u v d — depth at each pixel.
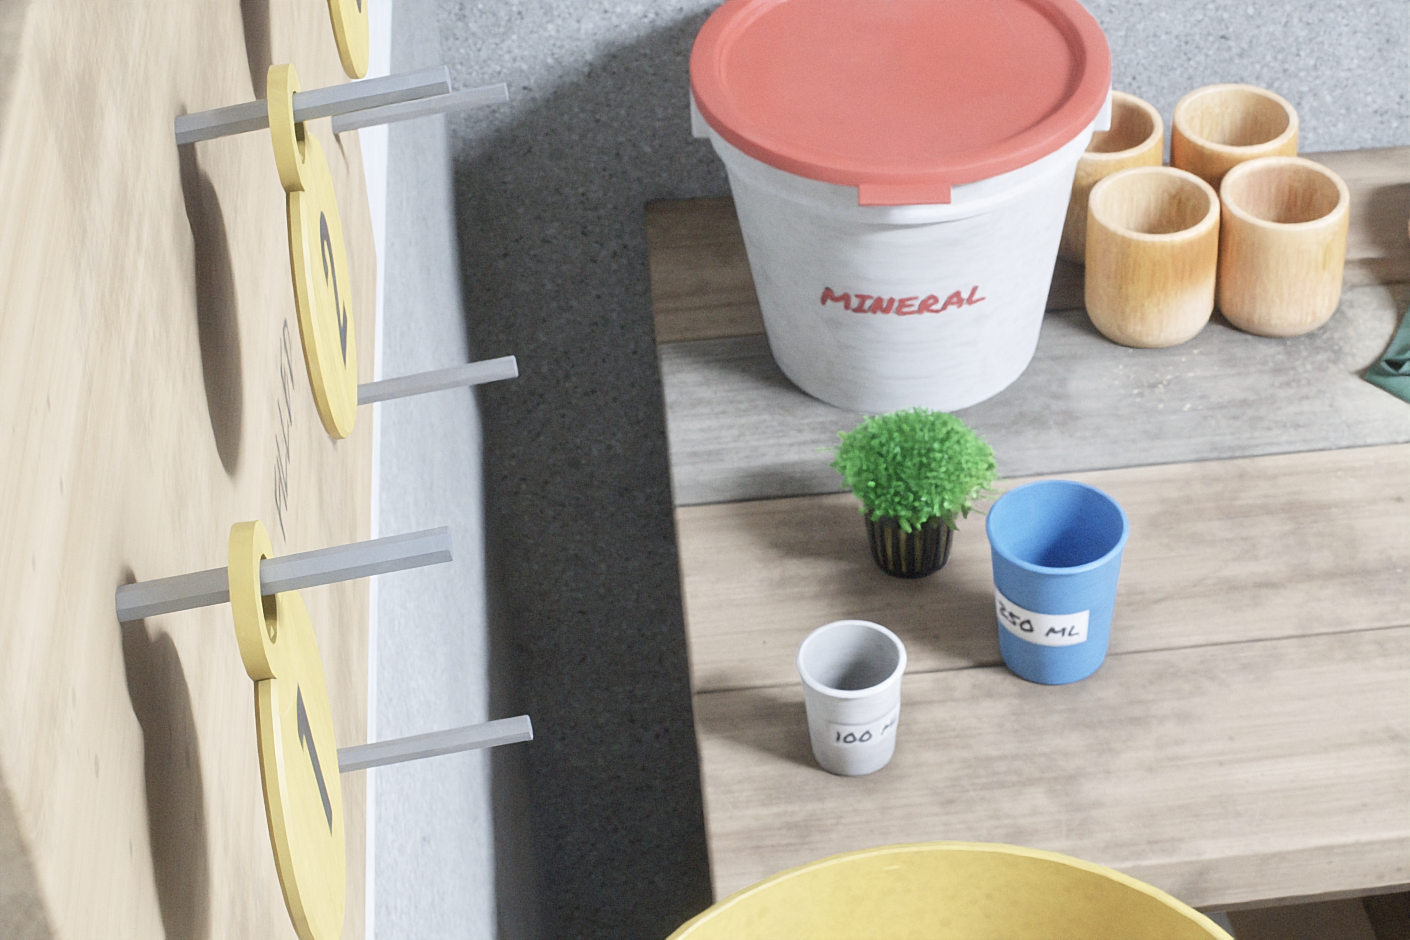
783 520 1.658
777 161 1.588
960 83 1.654
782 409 1.734
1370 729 1.530
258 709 0.465
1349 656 1.573
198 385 0.574
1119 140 1.860
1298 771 1.507
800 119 1.625
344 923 0.742
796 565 1.629
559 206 1.899
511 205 1.893
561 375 1.988
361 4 0.717
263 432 0.670
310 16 0.855
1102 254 1.745
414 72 0.571
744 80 1.656
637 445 2.037
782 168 1.589
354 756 0.685
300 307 0.569
